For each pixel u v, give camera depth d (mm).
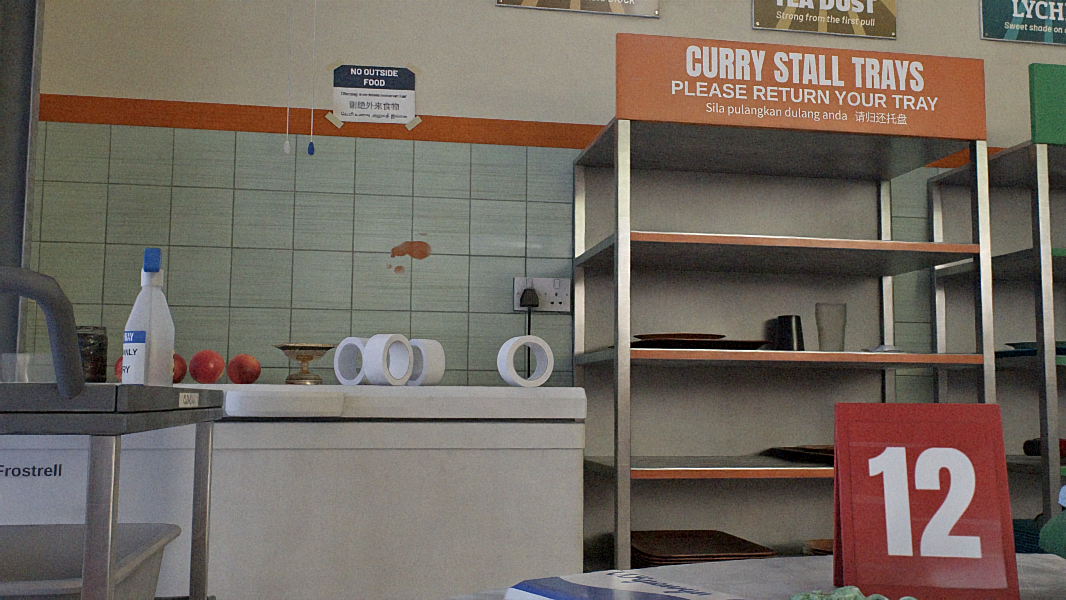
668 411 2705
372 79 2655
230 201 2560
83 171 2504
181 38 2580
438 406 1891
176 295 2516
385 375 2023
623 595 322
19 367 2193
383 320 2600
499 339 2649
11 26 2290
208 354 2019
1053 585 480
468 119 2693
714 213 2780
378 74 2659
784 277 2799
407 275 2622
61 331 946
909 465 442
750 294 2777
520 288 2640
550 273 2689
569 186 2721
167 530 1494
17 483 1755
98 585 989
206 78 2582
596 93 2764
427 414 1886
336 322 2579
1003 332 2902
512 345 2068
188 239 2533
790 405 2768
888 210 2854
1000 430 441
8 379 2220
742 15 2862
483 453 1902
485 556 1885
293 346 2237
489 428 1905
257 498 1823
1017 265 2593
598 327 2692
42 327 2454
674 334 2432
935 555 428
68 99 2518
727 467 2238
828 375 2795
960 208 2915
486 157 2688
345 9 2662
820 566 530
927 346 2863
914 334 2860
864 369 2816
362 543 1848
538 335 2668
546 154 2718
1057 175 2791
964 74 2427
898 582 427
